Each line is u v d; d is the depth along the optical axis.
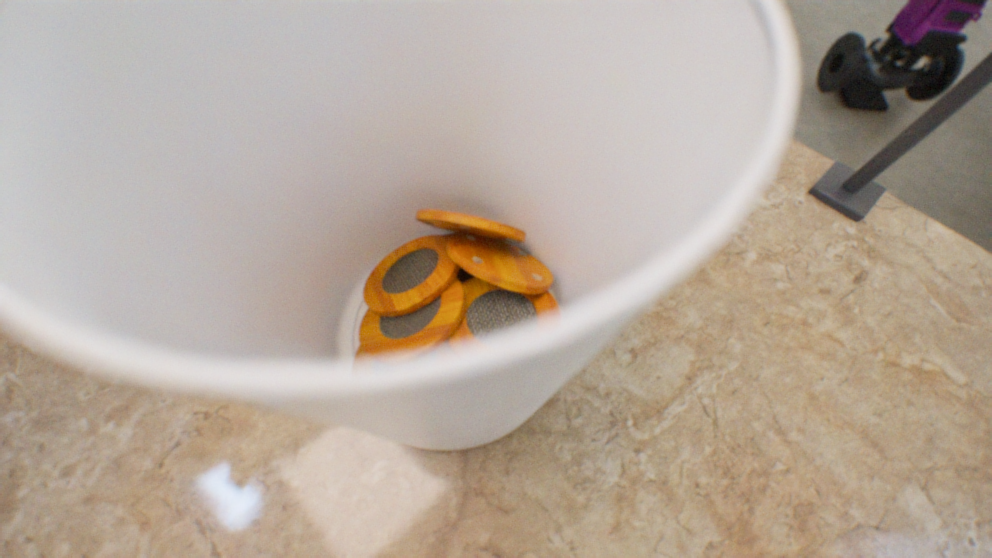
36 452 0.338
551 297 0.359
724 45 0.154
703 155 0.162
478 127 0.319
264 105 0.243
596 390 0.372
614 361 0.385
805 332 0.402
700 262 0.437
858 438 0.358
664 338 0.397
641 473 0.341
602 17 0.212
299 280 0.319
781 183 0.490
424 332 0.328
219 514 0.321
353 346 0.379
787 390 0.376
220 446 0.344
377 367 0.072
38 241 0.119
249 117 0.239
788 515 0.329
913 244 0.453
